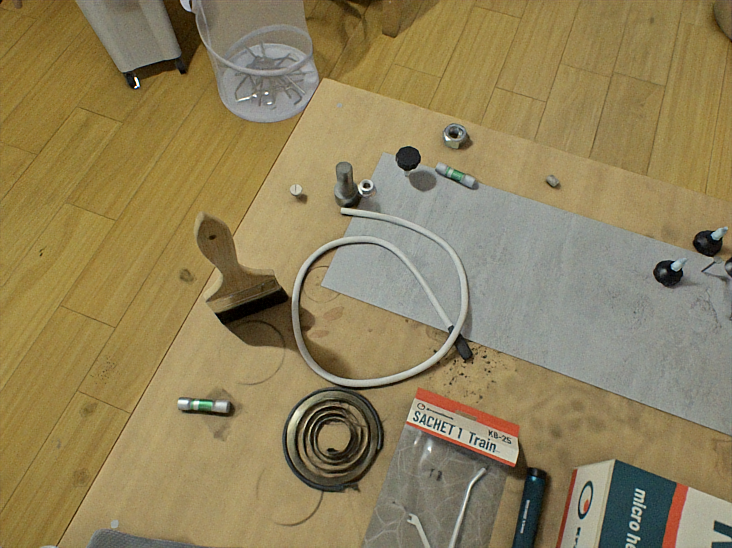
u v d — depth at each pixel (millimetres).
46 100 1824
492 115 1814
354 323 596
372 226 646
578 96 1852
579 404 562
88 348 1469
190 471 531
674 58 1928
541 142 1769
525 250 634
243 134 1773
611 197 667
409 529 512
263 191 666
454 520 515
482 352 584
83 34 1952
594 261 629
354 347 585
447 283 616
